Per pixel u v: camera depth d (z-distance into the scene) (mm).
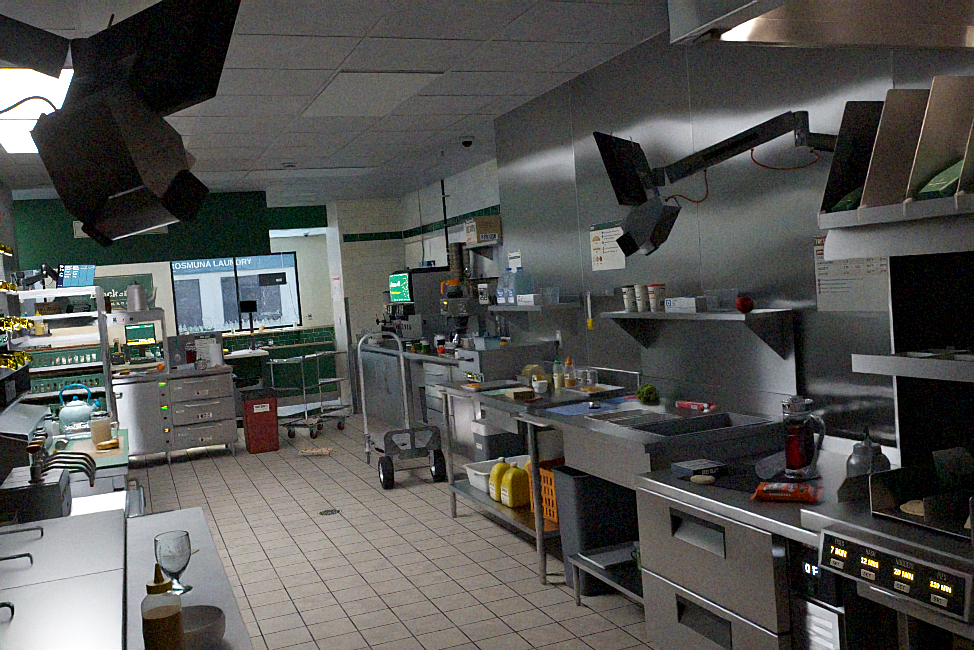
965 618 1888
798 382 3799
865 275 3396
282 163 7941
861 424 3490
